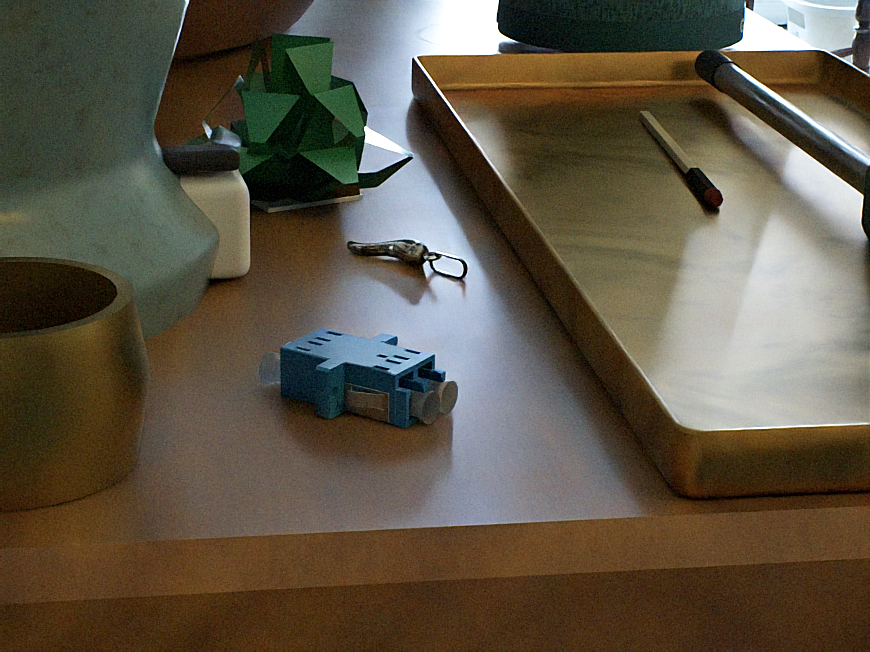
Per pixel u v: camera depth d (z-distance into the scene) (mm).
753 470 310
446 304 402
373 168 505
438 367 366
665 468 315
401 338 381
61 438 300
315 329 386
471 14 720
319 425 338
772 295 406
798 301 403
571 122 552
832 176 499
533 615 301
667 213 464
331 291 408
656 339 379
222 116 558
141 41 367
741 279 416
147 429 335
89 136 367
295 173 471
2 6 337
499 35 682
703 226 454
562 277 386
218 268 408
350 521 301
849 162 466
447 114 520
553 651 303
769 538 306
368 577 295
